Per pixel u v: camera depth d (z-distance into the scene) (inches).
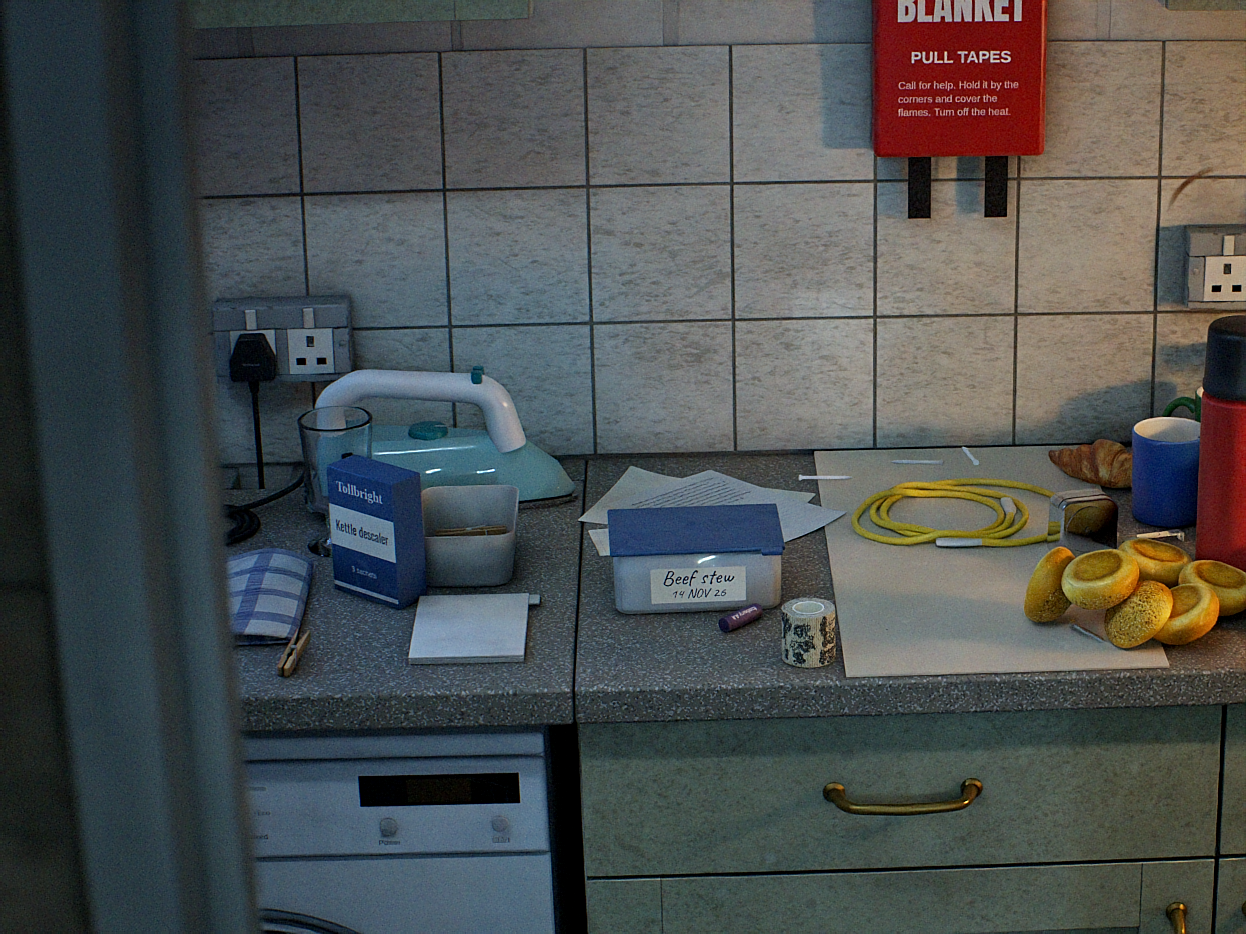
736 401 129.33
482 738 109.10
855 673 108.86
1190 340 130.62
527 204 125.12
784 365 128.98
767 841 111.41
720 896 112.04
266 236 124.29
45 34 30.91
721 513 116.34
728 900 112.13
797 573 117.81
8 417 32.47
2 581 33.19
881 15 122.29
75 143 31.38
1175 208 128.37
